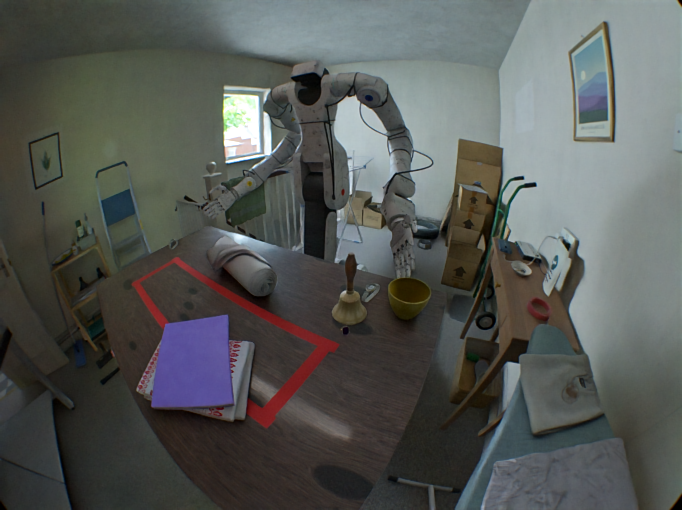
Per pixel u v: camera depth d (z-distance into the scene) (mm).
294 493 180
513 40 926
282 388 358
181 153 1842
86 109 709
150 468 442
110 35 437
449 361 1251
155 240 1814
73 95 523
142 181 1531
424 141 2758
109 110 932
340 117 3146
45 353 498
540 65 639
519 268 782
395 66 2417
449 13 922
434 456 706
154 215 1749
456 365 1196
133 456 450
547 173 874
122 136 1172
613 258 300
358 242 2779
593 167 402
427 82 2344
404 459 722
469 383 1065
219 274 688
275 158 1103
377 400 338
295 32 1554
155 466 469
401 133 848
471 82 2051
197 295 584
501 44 1102
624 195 241
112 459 352
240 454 228
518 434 175
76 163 817
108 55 617
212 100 1920
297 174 941
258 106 2714
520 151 1397
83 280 1068
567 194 643
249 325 500
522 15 538
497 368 564
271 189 2051
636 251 194
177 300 554
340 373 394
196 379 309
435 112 2501
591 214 443
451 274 1931
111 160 1153
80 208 968
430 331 482
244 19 1098
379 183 3332
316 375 390
